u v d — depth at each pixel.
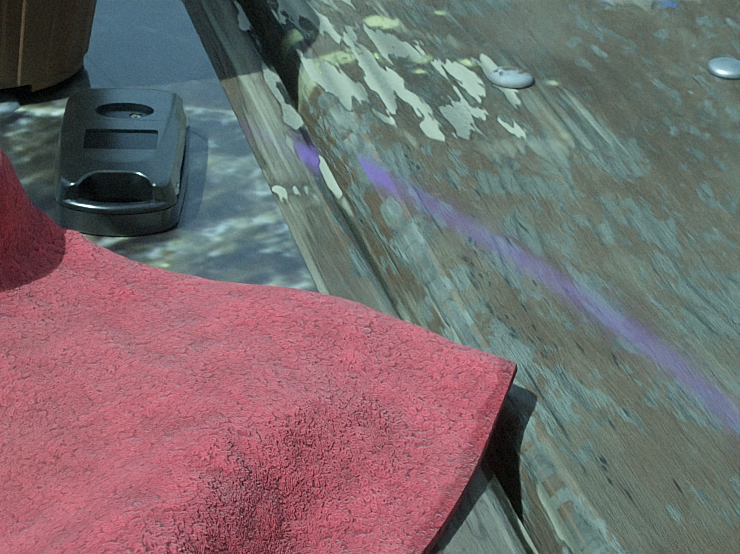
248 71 0.673
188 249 0.514
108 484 0.381
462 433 0.428
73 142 0.534
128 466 0.386
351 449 0.414
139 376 0.420
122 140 0.536
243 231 0.525
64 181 0.516
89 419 0.407
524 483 0.441
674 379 0.470
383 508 0.405
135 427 0.401
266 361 0.429
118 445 0.396
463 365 0.445
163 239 0.518
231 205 0.538
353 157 0.581
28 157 0.559
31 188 0.541
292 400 0.414
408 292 0.527
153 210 0.516
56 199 0.519
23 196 0.466
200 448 0.388
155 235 0.520
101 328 0.443
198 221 0.528
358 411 0.424
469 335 0.485
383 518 0.403
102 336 0.439
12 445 0.403
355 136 0.588
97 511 0.372
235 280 0.500
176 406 0.407
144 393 0.413
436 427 0.429
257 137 0.582
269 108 0.601
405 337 0.452
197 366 0.423
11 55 0.579
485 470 0.470
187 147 0.553
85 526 0.368
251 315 0.450
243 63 0.633
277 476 0.394
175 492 0.373
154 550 0.357
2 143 0.567
